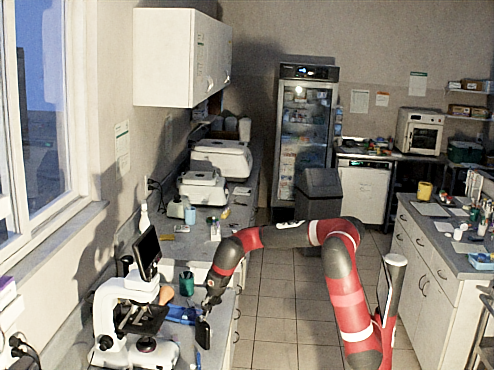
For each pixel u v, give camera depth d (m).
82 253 1.811
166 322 1.863
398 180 5.259
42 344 1.479
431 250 2.631
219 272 1.551
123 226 2.287
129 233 2.370
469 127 5.126
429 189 3.228
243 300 3.497
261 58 5.115
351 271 1.307
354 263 1.317
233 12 4.991
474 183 3.171
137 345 1.588
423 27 4.852
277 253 4.352
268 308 3.400
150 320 1.591
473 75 4.950
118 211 2.237
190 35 2.231
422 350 2.595
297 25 4.975
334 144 5.124
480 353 2.072
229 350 2.332
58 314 1.603
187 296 2.077
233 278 2.234
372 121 5.213
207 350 1.698
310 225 1.511
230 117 4.968
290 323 3.214
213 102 4.314
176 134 3.453
